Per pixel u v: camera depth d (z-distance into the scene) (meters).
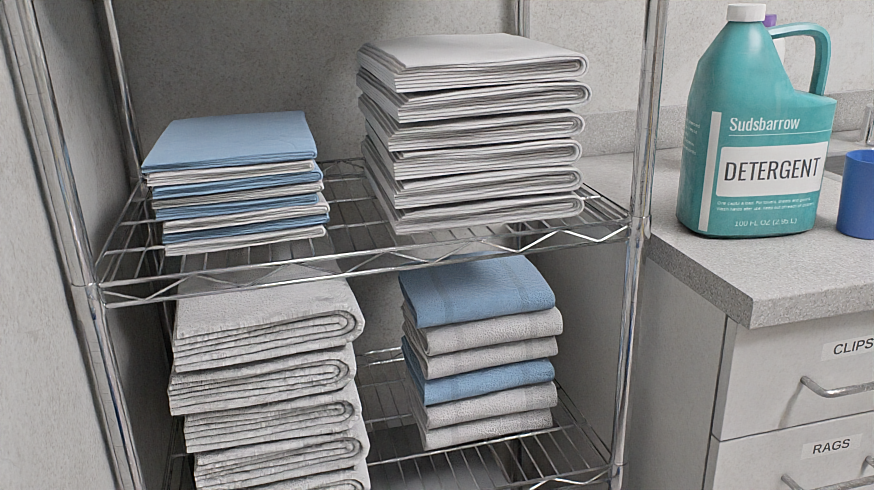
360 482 0.953
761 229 0.901
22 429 0.583
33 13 0.640
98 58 1.036
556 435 1.388
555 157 0.871
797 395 0.853
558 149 0.867
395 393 1.421
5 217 0.603
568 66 0.836
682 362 0.906
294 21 1.121
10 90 0.654
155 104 1.114
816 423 0.881
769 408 0.850
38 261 0.672
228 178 0.794
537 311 1.033
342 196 1.245
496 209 0.874
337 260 1.286
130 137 1.087
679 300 0.896
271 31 1.117
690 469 0.919
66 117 0.829
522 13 1.169
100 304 0.746
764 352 0.814
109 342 0.767
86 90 0.941
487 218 0.872
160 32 1.079
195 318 0.829
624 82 1.299
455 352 1.016
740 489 0.889
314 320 0.851
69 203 0.700
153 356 1.170
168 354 1.233
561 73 0.833
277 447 0.898
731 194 0.882
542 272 1.355
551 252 1.298
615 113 1.288
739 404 0.835
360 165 1.232
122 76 1.054
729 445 0.856
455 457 1.218
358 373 1.383
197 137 0.876
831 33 1.370
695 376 0.881
